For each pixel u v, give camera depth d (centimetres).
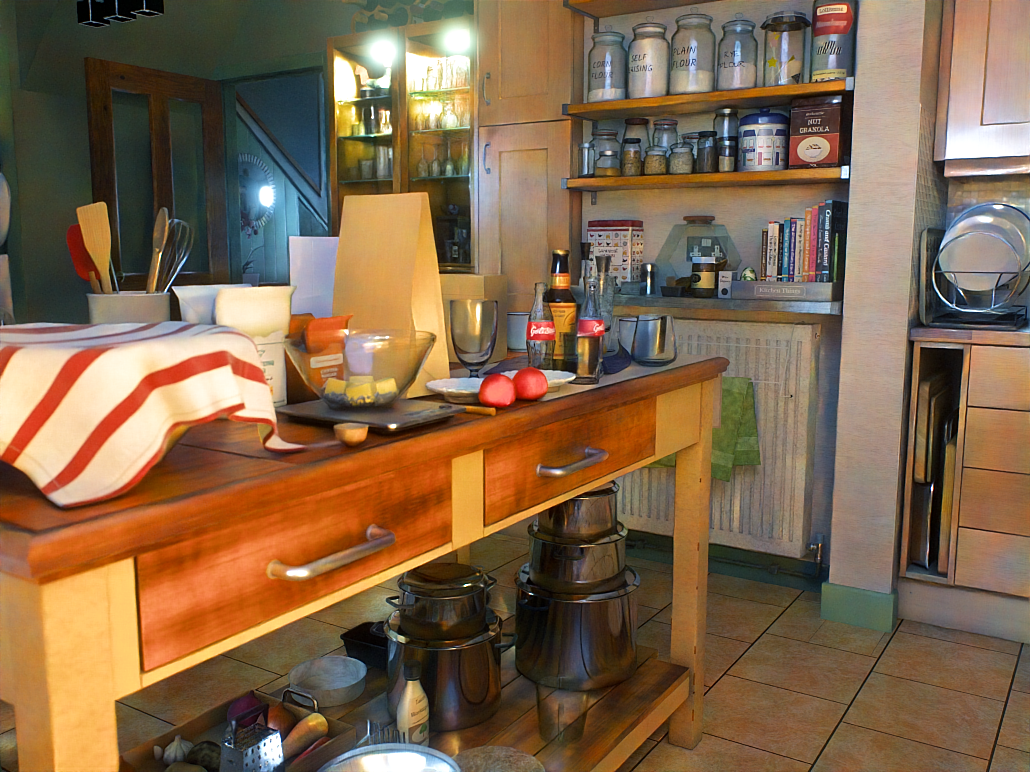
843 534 288.5
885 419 277.8
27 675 82.9
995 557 273.3
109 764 86.8
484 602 190.7
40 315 444.4
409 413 125.3
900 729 226.1
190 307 133.1
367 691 201.6
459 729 185.1
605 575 202.7
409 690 174.7
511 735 183.6
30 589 80.9
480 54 352.8
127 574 87.5
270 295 133.8
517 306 357.3
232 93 503.7
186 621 93.3
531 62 342.4
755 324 304.4
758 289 291.1
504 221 356.7
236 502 93.8
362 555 108.3
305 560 106.6
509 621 239.7
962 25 276.0
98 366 88.5
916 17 260.6
